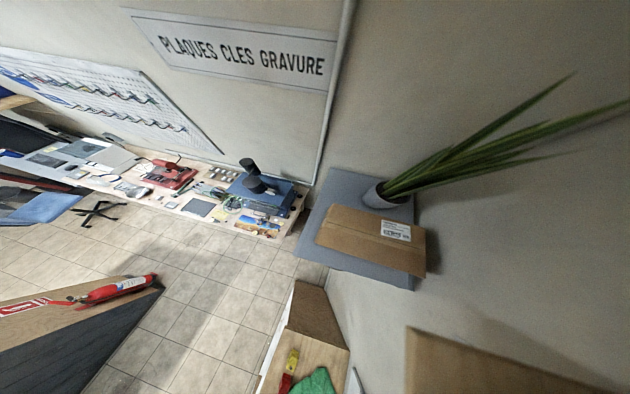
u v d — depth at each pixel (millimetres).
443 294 391
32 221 1256
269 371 611
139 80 465
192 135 743
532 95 254
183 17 281
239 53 316
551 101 255
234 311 1292
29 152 1352
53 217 1290
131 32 336
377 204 485
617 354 178
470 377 146
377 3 205
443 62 244
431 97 299
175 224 1712
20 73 617
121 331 1098
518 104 272
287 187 732
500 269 307
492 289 306
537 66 221
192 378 1067
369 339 577
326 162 663
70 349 837
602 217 224
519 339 248
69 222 1670
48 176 1224
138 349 1137
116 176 1067
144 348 1141
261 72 343
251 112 483
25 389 728
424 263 359
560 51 202
